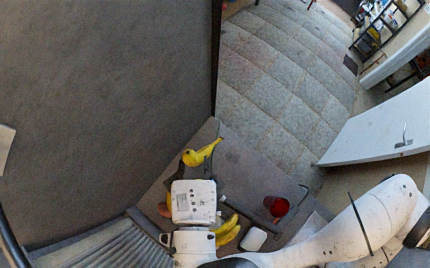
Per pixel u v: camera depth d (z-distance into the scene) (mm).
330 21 2038
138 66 181
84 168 196
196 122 594
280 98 1615
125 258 324
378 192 155
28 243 97
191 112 473
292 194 636
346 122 1543
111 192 333
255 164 671
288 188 643
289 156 1468
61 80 98
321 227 571
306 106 1599
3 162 57
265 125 1543
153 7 132
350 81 1713
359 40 1653
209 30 251
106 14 97
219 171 663
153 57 192
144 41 160
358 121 1267
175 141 529
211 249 249
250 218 576
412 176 409
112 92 170
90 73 125
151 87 234
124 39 134
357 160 872
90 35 98
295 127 1540
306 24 1952
